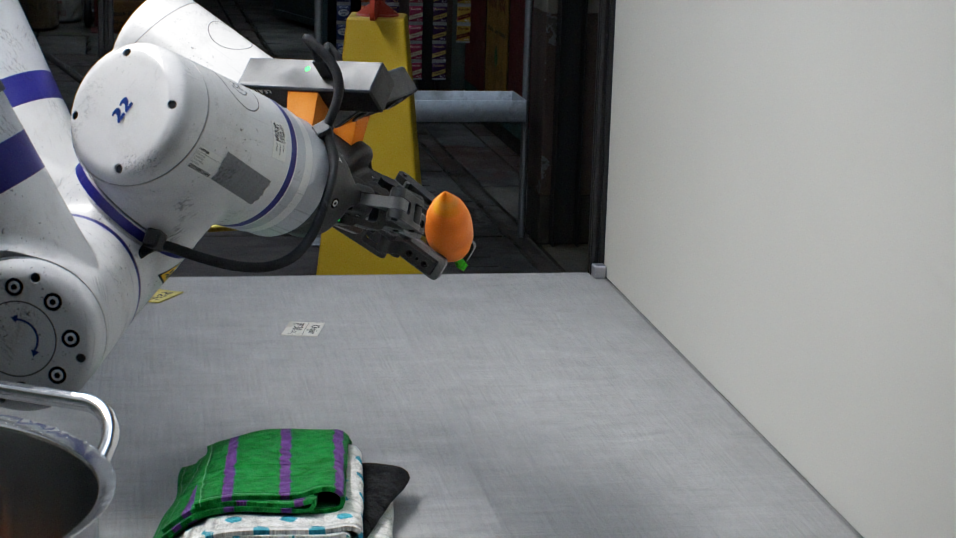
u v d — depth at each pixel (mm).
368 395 2140
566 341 2386
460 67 9035
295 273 5814
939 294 1582
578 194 6248
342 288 2617
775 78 1987
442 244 1652
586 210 6321
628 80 2588
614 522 1776
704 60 2237
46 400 1129
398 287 2632
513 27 7871
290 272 5825
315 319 2453
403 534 1730
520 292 2625
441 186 7235
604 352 2342
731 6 2132
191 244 1360
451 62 9022
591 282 2695
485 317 2489
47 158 1650
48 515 1064
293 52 11108
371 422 2046
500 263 6018
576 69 6197
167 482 1845
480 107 6163
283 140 1374
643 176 2516
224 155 1314
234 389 2147
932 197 1594
